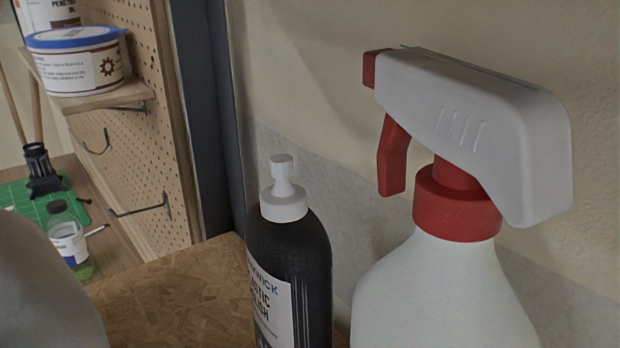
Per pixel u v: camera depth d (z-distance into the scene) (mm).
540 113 142
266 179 480
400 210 318
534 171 141
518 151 141
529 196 143
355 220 366
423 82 170
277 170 276
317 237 280
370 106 314
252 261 302
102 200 1448
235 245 521
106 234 1275
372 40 294
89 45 591
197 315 425
